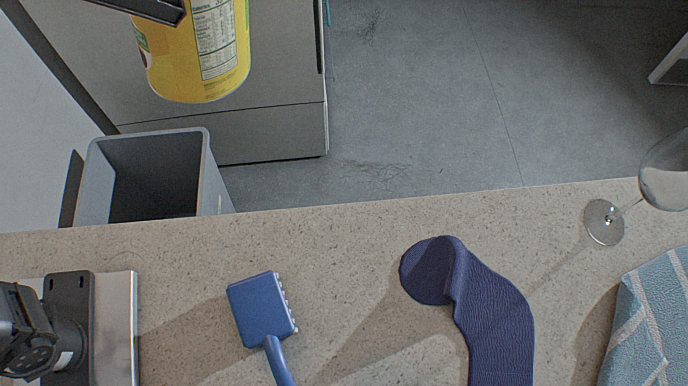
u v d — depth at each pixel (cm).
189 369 44.0
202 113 122.0
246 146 142.8
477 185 152.6
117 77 101.1
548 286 47.9
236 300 43.6
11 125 78.2
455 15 188.9
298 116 129.6
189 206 142.8
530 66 176.9
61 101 99.4
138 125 122.8
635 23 194.1
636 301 44.2
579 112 167.2
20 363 30.8
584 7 196.5
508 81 172.8
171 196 135.0
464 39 182.4
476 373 43.6
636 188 53.3
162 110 117.7
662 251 49.4
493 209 52.0
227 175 153.9
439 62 176.2
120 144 105.2
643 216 51.5
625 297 45.0
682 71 164.6
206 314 46.6
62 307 43.8
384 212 51.8
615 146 160.5
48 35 82.6
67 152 102.1
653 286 47.0
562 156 158.0
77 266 48.5
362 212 51.8
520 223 51.2
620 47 185.3
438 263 48.8
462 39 182.4
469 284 47.8
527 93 170.5
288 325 42.9
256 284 44.3
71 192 103.2
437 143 159.6
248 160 152.1
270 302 43.7
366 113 164.9
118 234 50.4
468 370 44.1
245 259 49.3
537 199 52.5
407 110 165.6
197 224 51.0
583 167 156.1
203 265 49.0
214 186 113.7
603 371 42.0
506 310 46.5
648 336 43.7
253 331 42.5
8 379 42.1
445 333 45.9
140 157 112.0
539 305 47.0
